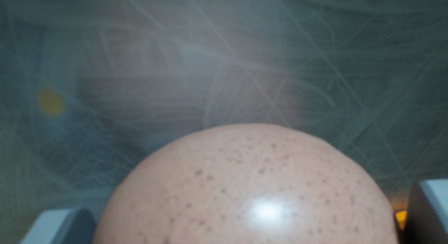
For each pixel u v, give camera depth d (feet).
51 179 0.283
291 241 0.189
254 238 0.184
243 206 0.189
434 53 0.347
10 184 0.273
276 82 0.302
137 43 0.241
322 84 0.321
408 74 0.352
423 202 0.235
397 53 0.330
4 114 0.239
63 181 0.288
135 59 0.248
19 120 0.245
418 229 0.247
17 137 0.252
